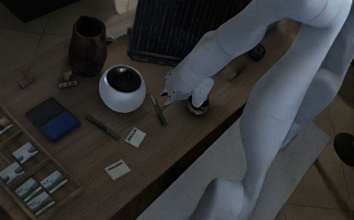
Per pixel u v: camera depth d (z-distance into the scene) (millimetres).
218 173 1101
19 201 854
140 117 1114
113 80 983
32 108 987
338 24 467
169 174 1248
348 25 792
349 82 3124
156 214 973
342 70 960
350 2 444
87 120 1044
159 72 1215
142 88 1023
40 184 912
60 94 1047
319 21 461
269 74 548
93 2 2456
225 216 705
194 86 848
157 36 1099
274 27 1570
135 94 1007
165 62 1241
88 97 1077
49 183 913
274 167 1190
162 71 1222
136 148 1064
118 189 991
